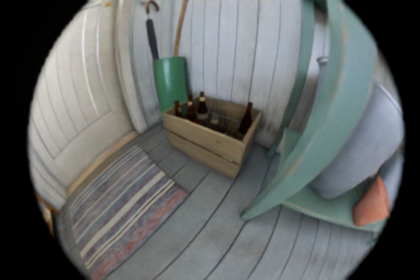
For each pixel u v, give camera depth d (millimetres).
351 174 78
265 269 146
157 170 423
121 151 495
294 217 276
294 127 421
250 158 512
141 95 526
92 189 262
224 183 409
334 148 58
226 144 327
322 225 208
